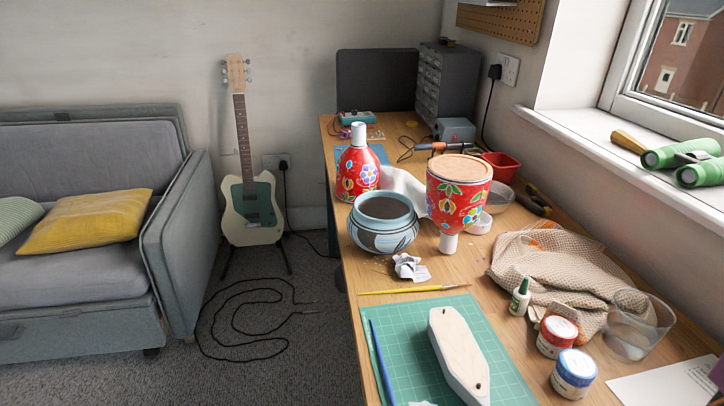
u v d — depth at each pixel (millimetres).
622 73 1054
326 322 1660
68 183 1702
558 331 582
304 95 1900
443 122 1353
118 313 1330
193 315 1518
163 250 1269
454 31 1670
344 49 1678
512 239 833
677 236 711
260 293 1813
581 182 953
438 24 1825
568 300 675
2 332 1299
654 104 981
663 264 744
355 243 865
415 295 722
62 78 1709
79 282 1265
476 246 857
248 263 2005
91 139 1626
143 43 1687
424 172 1190
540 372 580
